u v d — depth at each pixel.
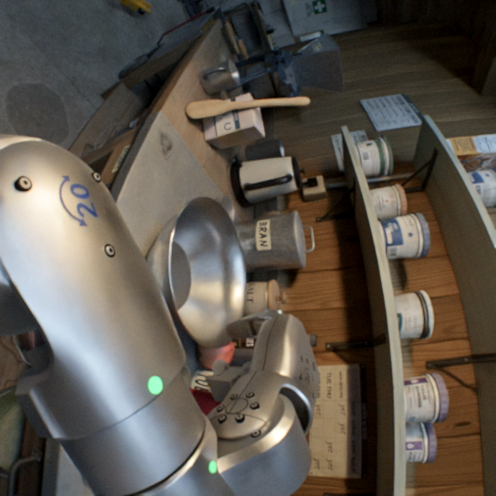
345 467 0.480
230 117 0.579
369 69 1.190
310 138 1.074
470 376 0.460
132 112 1.165
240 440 0.090
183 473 0.061
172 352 0.082
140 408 0.058
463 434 0.403
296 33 2.568
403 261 0.686
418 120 0.879
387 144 0.630
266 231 0.666
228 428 0.096
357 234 0.780
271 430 0.091
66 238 0.057
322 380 0.618
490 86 0.745
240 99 0.564
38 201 0.051
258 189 0.765
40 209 0.051
